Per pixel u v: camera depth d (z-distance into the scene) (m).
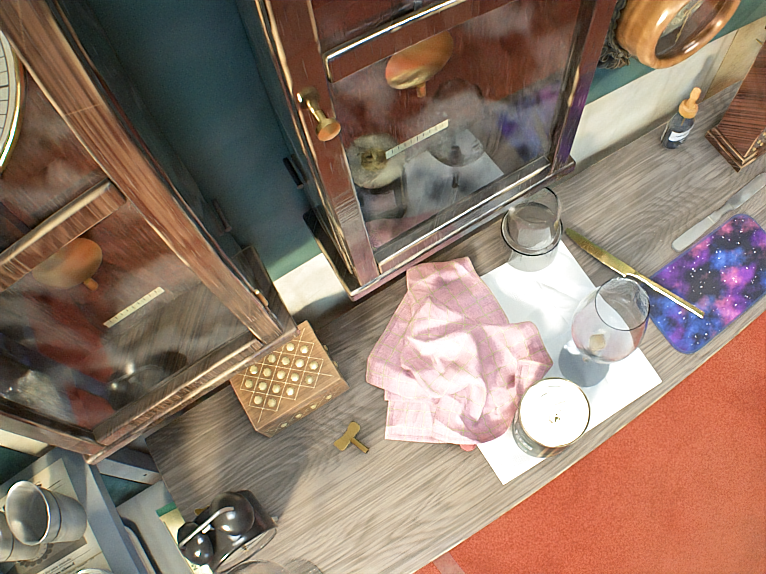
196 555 0.541
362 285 0.553
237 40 0.372
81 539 0.532
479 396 0.772
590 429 0.792
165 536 0.833
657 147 0.998
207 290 0.535
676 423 1.585
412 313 0.823
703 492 1.508
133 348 0.500
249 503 0.596
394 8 0.425
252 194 0.514
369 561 0.686
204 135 0.419
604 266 0.896
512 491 0.747
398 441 0.759
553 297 0.865
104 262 0.416
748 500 1.506
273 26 0.254
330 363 0.733
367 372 0.782
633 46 0.618
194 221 0.332
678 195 0.962
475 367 0.761
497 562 1.385
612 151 1.039
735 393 1.636
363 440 0.754
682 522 1.469
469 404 0.770
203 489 0.693
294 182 0.543
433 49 0.464
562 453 0.775
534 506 1.457
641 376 0.829
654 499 1.491
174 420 0.726
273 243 0.596
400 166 0.613
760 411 1.619
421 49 0.455
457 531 0.717
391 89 0.504
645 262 0.906
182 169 0.389
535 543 1.416
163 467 0.696
